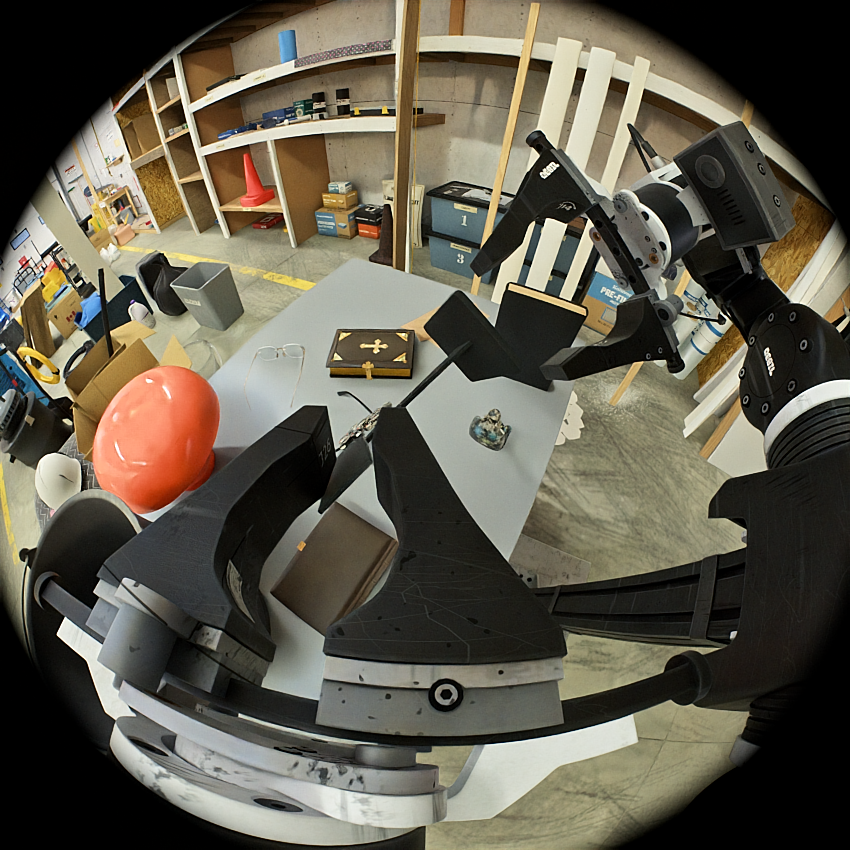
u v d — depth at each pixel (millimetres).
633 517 1235
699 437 1481
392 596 50
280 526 85
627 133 734
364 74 1307
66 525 204
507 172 1678
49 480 528
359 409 595
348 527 435
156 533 54
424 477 76
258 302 1935
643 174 1222
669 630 157
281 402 598
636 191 129
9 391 684
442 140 1648
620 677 868
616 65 530
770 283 153
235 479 72
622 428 1487
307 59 884
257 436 555
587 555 1151
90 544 243
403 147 1178
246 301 1948
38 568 156
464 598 50
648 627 182
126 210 3390
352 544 423
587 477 1338
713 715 665
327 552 414
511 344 568
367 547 422
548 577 680
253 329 1782
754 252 164
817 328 86
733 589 119
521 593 51
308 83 1431
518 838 482
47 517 576
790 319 110
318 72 1299
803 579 61
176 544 53
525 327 522
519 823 533
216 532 57
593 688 857
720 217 99
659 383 1682
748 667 66
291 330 710
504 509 503
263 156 2213
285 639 378
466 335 143
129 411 339
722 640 116
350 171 2136
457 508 68
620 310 162
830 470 64
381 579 439
